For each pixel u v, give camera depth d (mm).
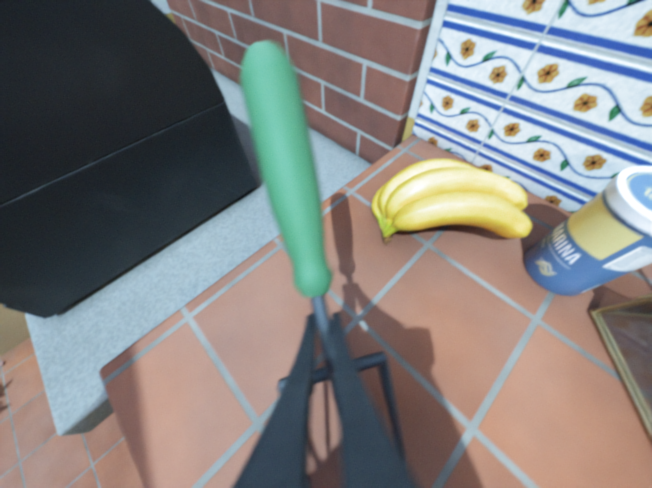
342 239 341
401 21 343
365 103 474
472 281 301
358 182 399
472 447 218
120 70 277
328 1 403
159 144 350
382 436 77
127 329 385
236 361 263
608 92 258
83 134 287
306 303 294
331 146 609
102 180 328
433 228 346
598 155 293
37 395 1028
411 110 448
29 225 302
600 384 240
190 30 805
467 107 365
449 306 286
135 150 334
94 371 354
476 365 253
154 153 352
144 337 280
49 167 284
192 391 249
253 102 115
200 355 267
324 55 475
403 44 360
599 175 304
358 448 74
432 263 317
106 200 345
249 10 549
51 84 248
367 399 88
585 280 254
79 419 325
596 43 245
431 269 312
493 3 280
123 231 387
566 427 223
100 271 399
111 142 310
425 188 278
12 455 923
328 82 509
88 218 343
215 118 382
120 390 252
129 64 279
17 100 239
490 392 240
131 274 437
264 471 70
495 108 341
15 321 1076
